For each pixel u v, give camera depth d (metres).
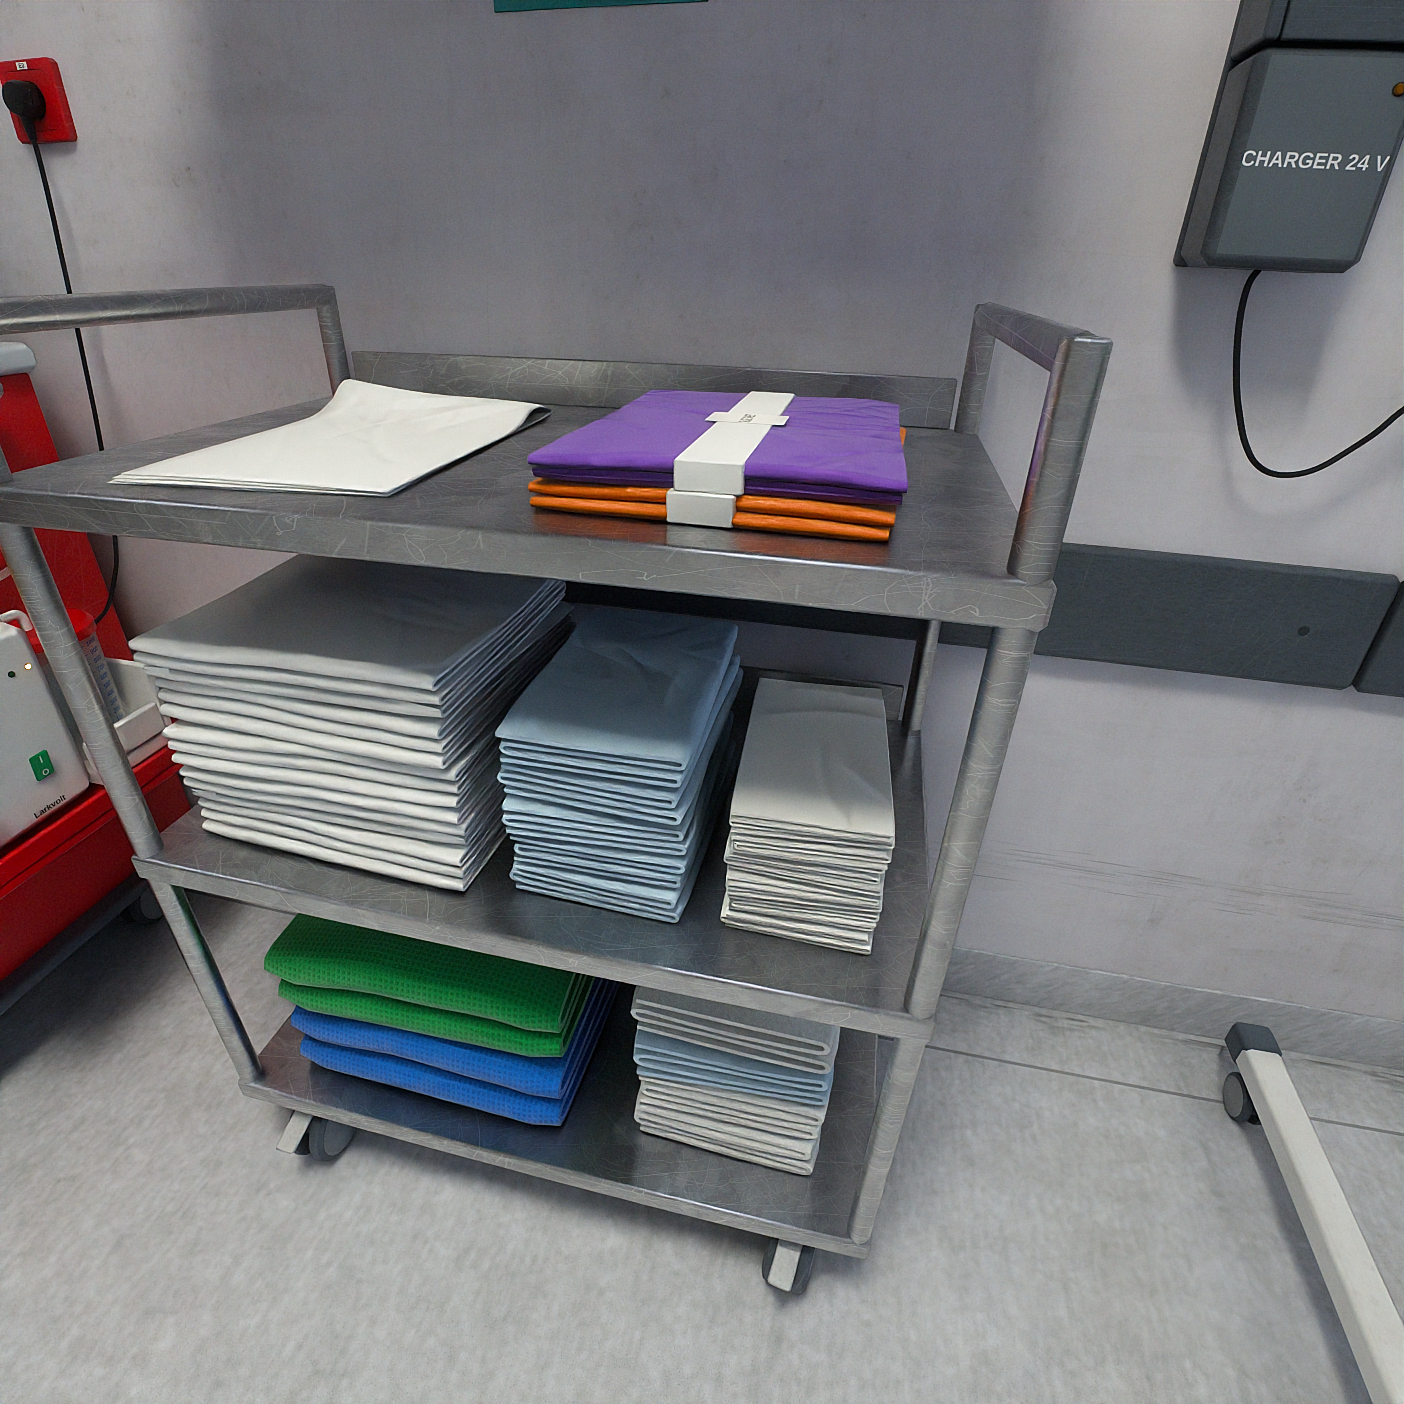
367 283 0.898
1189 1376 0.789
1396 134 0.573
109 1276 0.847
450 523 0.472
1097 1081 1.096
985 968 1.193
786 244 0.783
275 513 0.493
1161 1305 0.848
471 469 0.595
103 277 0.968
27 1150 0.967
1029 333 0.443
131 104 0.855
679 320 0.842
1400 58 0.552
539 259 0.843
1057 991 1.183
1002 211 0.727
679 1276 0.871
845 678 0.962
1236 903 1.041
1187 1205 0.944
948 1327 0.830
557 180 0.800
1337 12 0.548
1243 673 0.867
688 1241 0.904
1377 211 0.606
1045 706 0.965
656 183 0.782
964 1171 0.982
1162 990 1.136
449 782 0.644
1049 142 0.693
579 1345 0.810
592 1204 0.939
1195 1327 0.828
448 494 0.530
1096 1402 0.770
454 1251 0.888
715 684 0.680
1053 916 1.122
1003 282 0.756
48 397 1.077
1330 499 0.780
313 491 0.525
